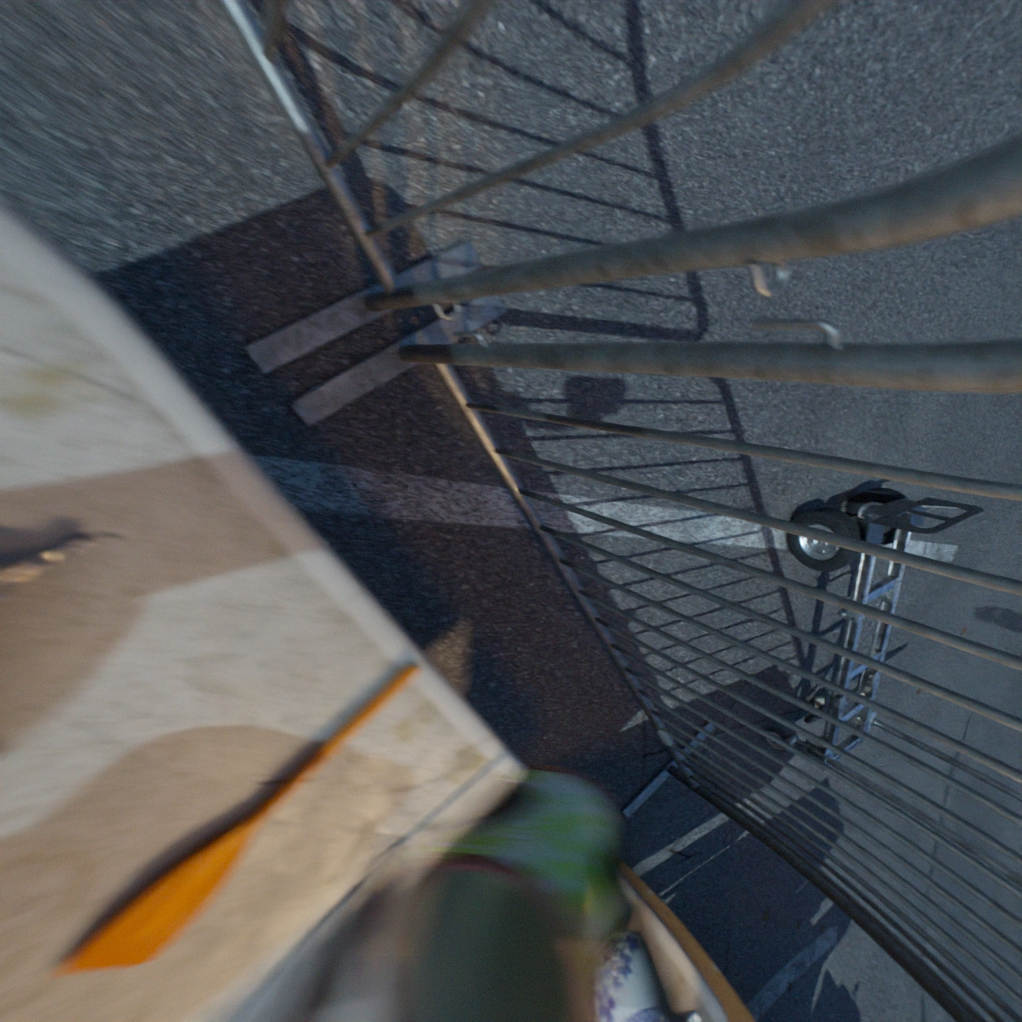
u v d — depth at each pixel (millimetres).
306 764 421
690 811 2341
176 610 347
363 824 473
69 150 820
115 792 358
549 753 1728
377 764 465
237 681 381
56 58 814
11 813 336
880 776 917
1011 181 316
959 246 2281
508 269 682
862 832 1158
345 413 1111
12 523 294
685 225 1463
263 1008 468
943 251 2232
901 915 1343
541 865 116
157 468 322
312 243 994
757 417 1852
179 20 858
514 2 1087
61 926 371
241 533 358
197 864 391
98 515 311
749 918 2965
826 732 2300
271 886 440
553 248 1267
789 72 1516
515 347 811
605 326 1407
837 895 1648
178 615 349
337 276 1034
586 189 1272
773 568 2162
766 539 2079
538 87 1145
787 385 1898
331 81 949
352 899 116
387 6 978
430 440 1227
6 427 283
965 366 381
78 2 821
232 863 405
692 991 912
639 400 1539
